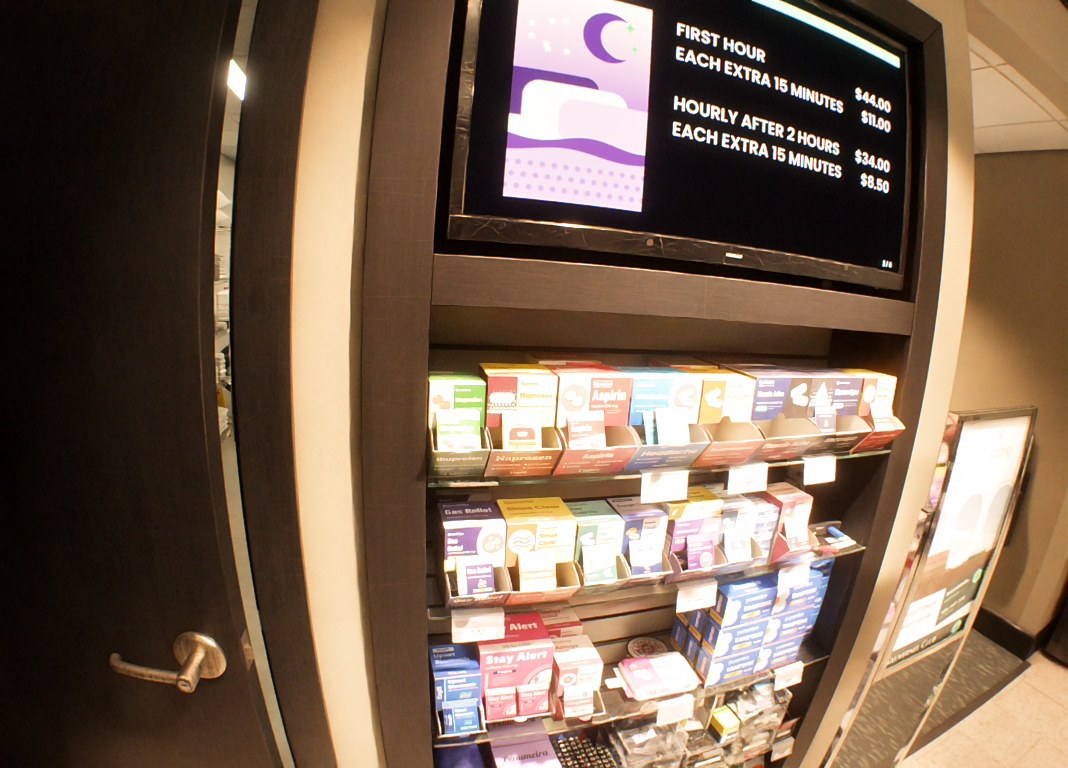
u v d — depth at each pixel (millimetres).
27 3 397
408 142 637
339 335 678
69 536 545
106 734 606
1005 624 1917
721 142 785
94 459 536
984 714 1505
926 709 1022
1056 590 1721
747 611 990
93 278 499
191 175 502
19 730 573
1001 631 1933
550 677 911
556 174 725
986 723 1452
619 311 765
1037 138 1688
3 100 421
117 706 601
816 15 790
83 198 478
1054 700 1435
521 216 724
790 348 1151
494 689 879
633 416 821
